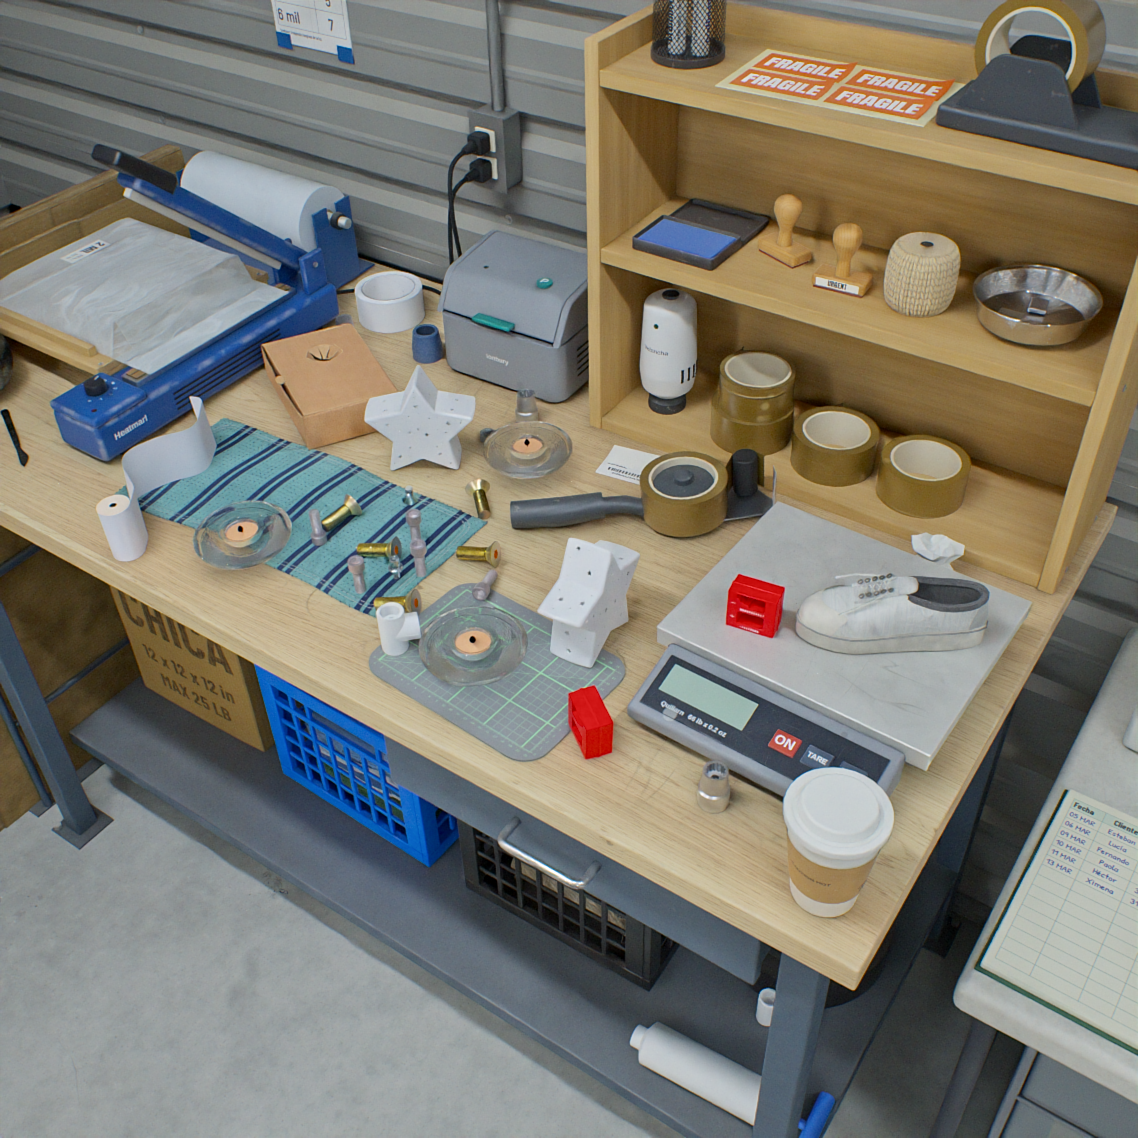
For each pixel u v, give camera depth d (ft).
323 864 6.473
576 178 5.636
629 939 5.647
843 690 3.932
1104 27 3.677
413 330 5.810
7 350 5.630
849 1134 6.001
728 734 3.904
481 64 5.576
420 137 6.039
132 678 7.932
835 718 3.887
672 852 3.721
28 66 7.545
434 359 5.840
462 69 5.662
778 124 4.121
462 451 5.305
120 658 7.772
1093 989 3.879
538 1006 5.837
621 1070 5.591
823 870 3.342
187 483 5.166
